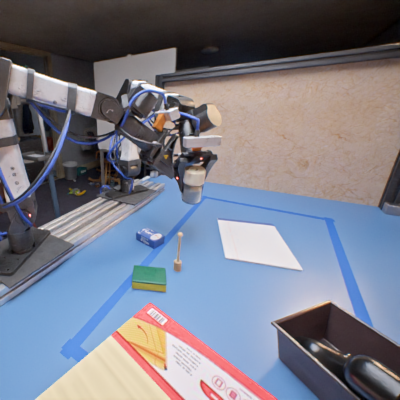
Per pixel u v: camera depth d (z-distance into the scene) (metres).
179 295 0.507
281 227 0.771
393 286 0.510
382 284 0.517
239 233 0.733
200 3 2.046
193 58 4.345
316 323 0.390
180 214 0.892
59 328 0.440
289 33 3.015
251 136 1.082
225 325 0.434
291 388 0.334
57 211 1.774
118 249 0.683
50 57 3.525
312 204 0.937
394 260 0.593
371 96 0.827
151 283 0.516
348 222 0.787
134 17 2.304
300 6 2.187
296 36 3.162
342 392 0.285
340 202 0.946
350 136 0.887
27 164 3.617
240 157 1.135
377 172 0.872
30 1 1.896
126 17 2.297
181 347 0.354
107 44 3.214
